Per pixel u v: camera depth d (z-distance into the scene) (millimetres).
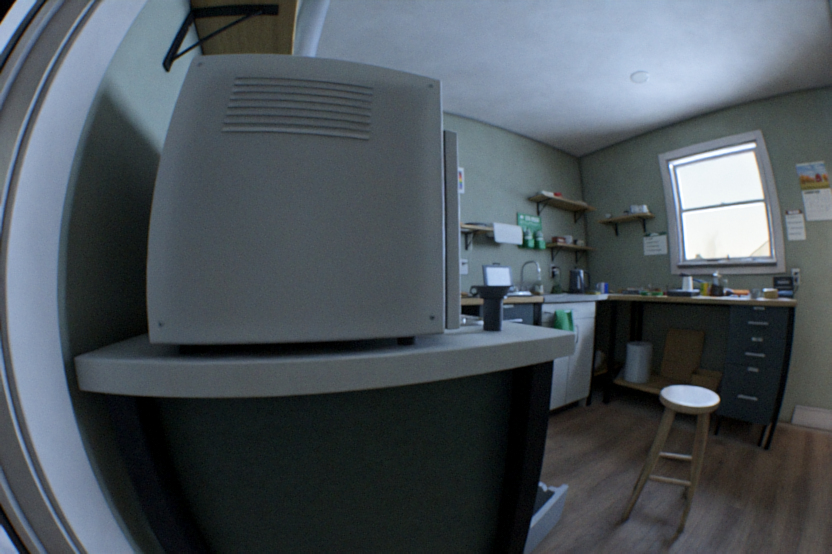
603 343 2702
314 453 287
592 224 2801
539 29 1171
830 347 644
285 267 231
